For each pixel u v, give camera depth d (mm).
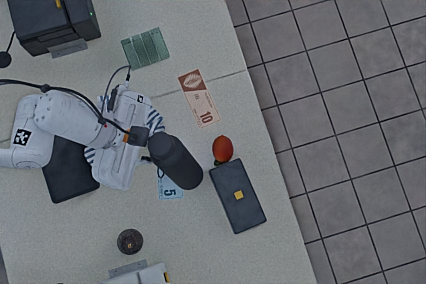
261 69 2326
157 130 1337
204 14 1407
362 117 2291
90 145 964
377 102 2303
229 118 1359
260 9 2374
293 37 2352
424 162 2259
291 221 1315
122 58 1385
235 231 1227
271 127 2282
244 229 1228
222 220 1315
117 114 1004
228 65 1383
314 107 2298
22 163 923
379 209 2224
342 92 2310
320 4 2379
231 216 1232
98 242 1304
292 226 1313
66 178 1327
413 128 2284
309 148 2267
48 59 1384
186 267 1295
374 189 2238
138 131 961
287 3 2380
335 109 2297
